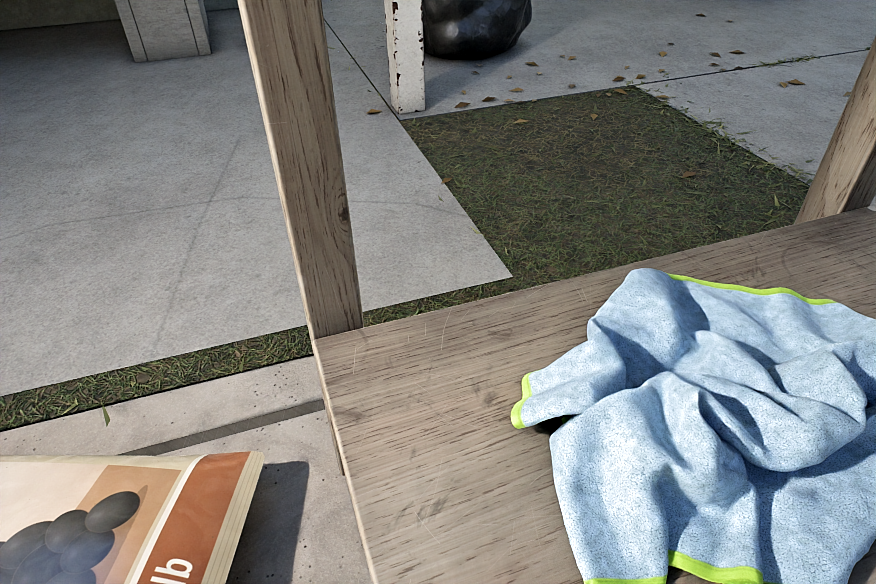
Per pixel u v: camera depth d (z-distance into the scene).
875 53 0.484
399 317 0.705
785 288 0.445
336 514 0.506
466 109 1.211
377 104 1.241
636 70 1.384
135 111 1.231
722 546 0.290
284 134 0.326
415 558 0.294
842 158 0.532
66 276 0.779
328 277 0.394
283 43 0.298
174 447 0.564
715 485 0.290
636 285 0.415
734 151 1.041
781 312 0.425
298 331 0.688
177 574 0.407
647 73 1.366
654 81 1.325
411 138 1.106
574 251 0.807
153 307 0.726
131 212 0.906
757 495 0.302
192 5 1.452
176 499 0.451
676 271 0.477
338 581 0.461
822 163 0.552
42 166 1.035
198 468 0.481
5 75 1.425
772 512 0.304
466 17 1.376
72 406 0.602
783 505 0.305
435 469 0.335
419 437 0.352
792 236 0.515
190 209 0.911
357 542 0.486
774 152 1.034
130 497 0.445
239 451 0.559
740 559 0.279
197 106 1.247
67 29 1.747
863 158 0.513
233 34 1.677
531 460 0.338
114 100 1.283
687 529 0.295
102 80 1.386
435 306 0.720
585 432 0.313
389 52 1.154
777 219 0.863
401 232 0.850
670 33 1.618
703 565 0.283
